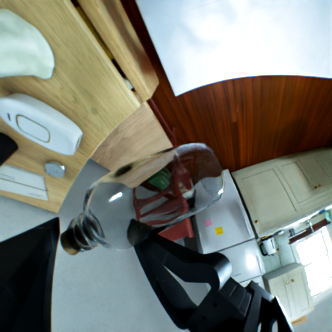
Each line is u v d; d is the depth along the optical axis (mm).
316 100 566
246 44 84
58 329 117
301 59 91
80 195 336
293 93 552
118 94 97
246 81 501
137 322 427
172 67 107
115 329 300
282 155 1320
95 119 108
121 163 460
